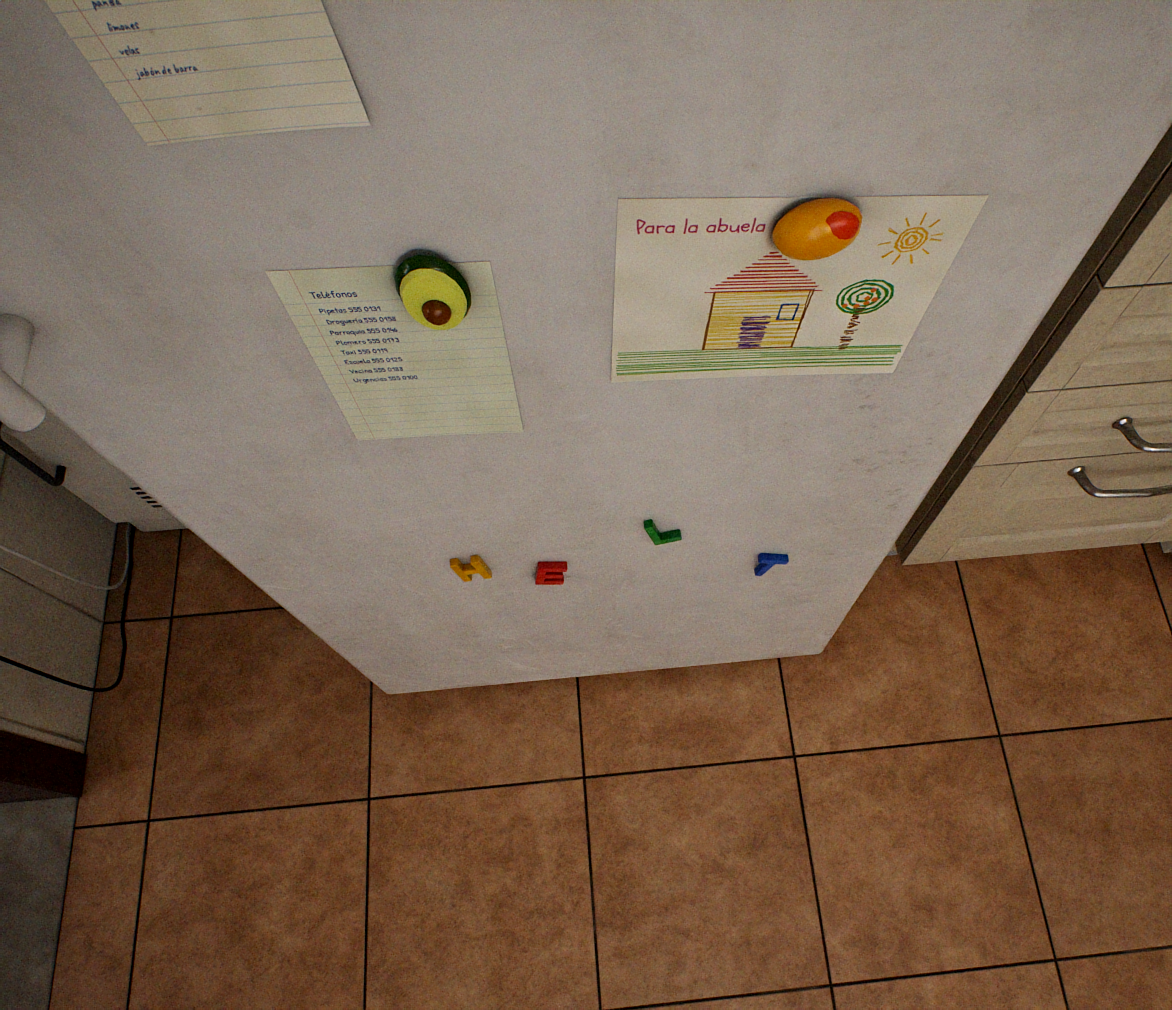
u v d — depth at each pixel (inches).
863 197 17.56
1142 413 36.49
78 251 16.85
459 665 45.37
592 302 19.74
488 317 19.83
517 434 24.69
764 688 51.79
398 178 15.99
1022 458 39.03
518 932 46.58
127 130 14.53
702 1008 45.31
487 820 48.76
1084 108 16.08
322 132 14.93
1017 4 14.03
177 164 15.24
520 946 46.32
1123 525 48.66
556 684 51.75
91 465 45.32
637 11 13.50
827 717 51.17
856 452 27.77
